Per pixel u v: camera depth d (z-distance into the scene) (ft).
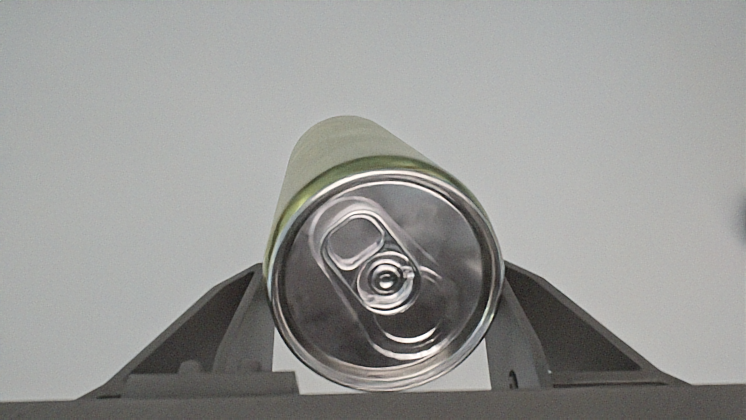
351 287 0.363
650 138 1.700
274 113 1.726
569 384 0.328
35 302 1.401
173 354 0.376
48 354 1.335
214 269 1.455
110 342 1.352
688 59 1.874
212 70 1.813
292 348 0.360
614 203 1.579
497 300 0.368
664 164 1.651
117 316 1.386
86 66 1.813
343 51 1.867
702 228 1.542
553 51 1.883
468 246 0.372
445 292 0.379
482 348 1.360
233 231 1.513
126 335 1.362
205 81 1.788
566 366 0.399
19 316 1.382
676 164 1.652
